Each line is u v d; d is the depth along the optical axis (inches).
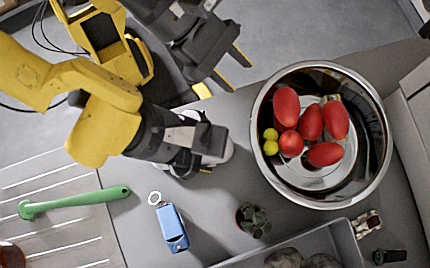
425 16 66.63
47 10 70.61
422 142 23.12
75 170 26.23
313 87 27.88
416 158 24.29
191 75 21.08
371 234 25.62
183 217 25.70
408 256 25.08
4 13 63.27
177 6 17.42
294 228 25.69
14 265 23.81
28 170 26.17
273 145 24.93
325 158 24.74
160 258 24.82
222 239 25.35
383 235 25.59
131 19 62.52
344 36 70.58
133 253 24.84
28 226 24.82
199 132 17.97
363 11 72.71
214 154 17.65
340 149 24.39
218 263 23.31
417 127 23.23
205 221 25.67
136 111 18.39
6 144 62.16
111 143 17.79
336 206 22.67
